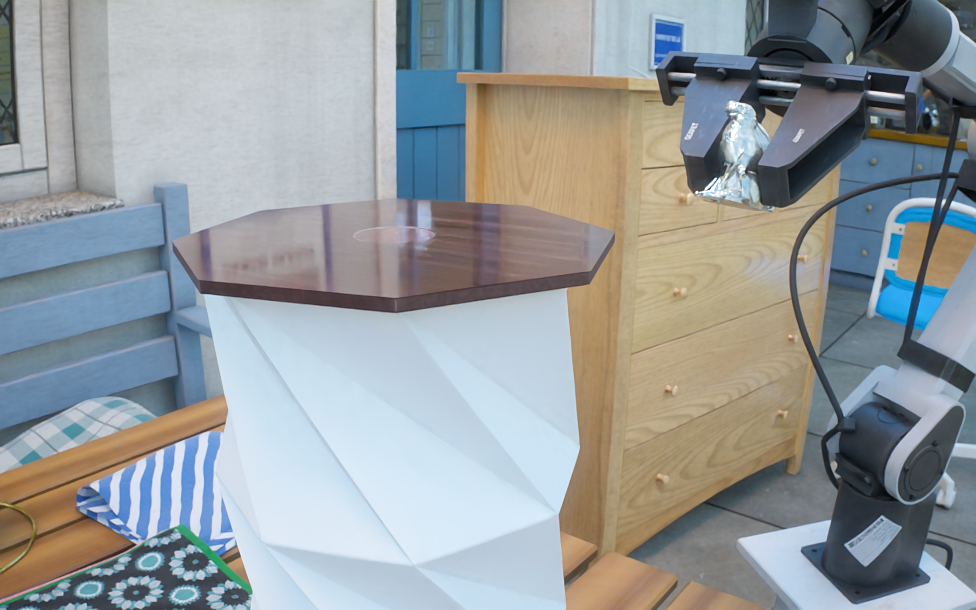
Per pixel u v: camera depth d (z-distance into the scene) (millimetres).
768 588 1653
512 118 1614
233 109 1527
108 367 1347
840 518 623
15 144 1349
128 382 1385
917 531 612
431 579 250
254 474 258
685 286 1582
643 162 1410
